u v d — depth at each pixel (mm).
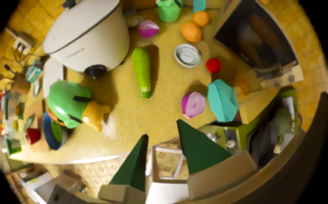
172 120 297
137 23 328
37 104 233
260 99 342
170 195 384
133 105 294
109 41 184
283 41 104
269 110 386
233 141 382
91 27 118
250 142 345
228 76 335
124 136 280
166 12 287
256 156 258
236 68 346
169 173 1109
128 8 163
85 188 886
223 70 337
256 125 362
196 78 321
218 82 240
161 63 318
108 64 251
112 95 293
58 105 161
